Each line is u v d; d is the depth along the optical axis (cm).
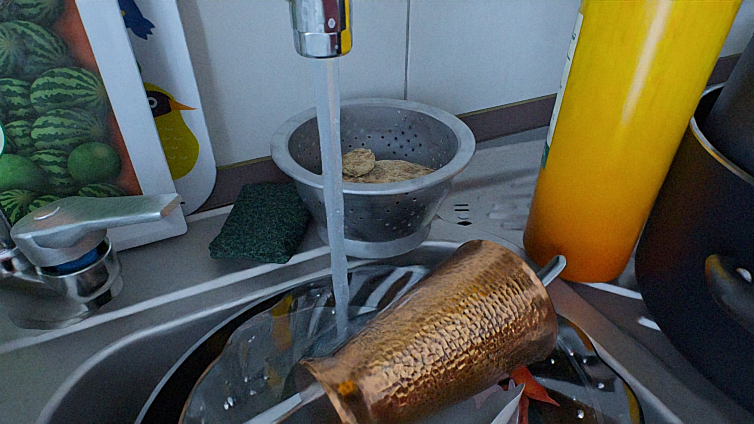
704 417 27.1
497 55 53.0
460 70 51.8
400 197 32.5
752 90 25.1
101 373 31.1
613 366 30.2
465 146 35.5
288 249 36.6
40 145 33.7
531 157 52.0
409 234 36.6
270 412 25.3
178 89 37.6
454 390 23.8
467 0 47.5
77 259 29.7
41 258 27.1
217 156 44.4
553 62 57.4
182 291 35.1
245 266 37.2
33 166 34.1
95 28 31.5
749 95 25.3
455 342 23.8
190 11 36.9
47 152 34.1
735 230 24.6
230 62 40.3
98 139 35.2
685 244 28.4
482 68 53.0
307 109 41.4
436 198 34.7
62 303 29.5
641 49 25.9
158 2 33.9
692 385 29.4
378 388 22.1
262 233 37.1
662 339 32.5
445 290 25.6
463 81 52.8
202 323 34.1
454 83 52.4
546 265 34.1
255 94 42.8
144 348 32.9
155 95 38.3
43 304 29.9
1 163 33.2
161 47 35.8
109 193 37.4
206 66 39.6
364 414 21.4
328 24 18.7
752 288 20.6
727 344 26.4
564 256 35.2
